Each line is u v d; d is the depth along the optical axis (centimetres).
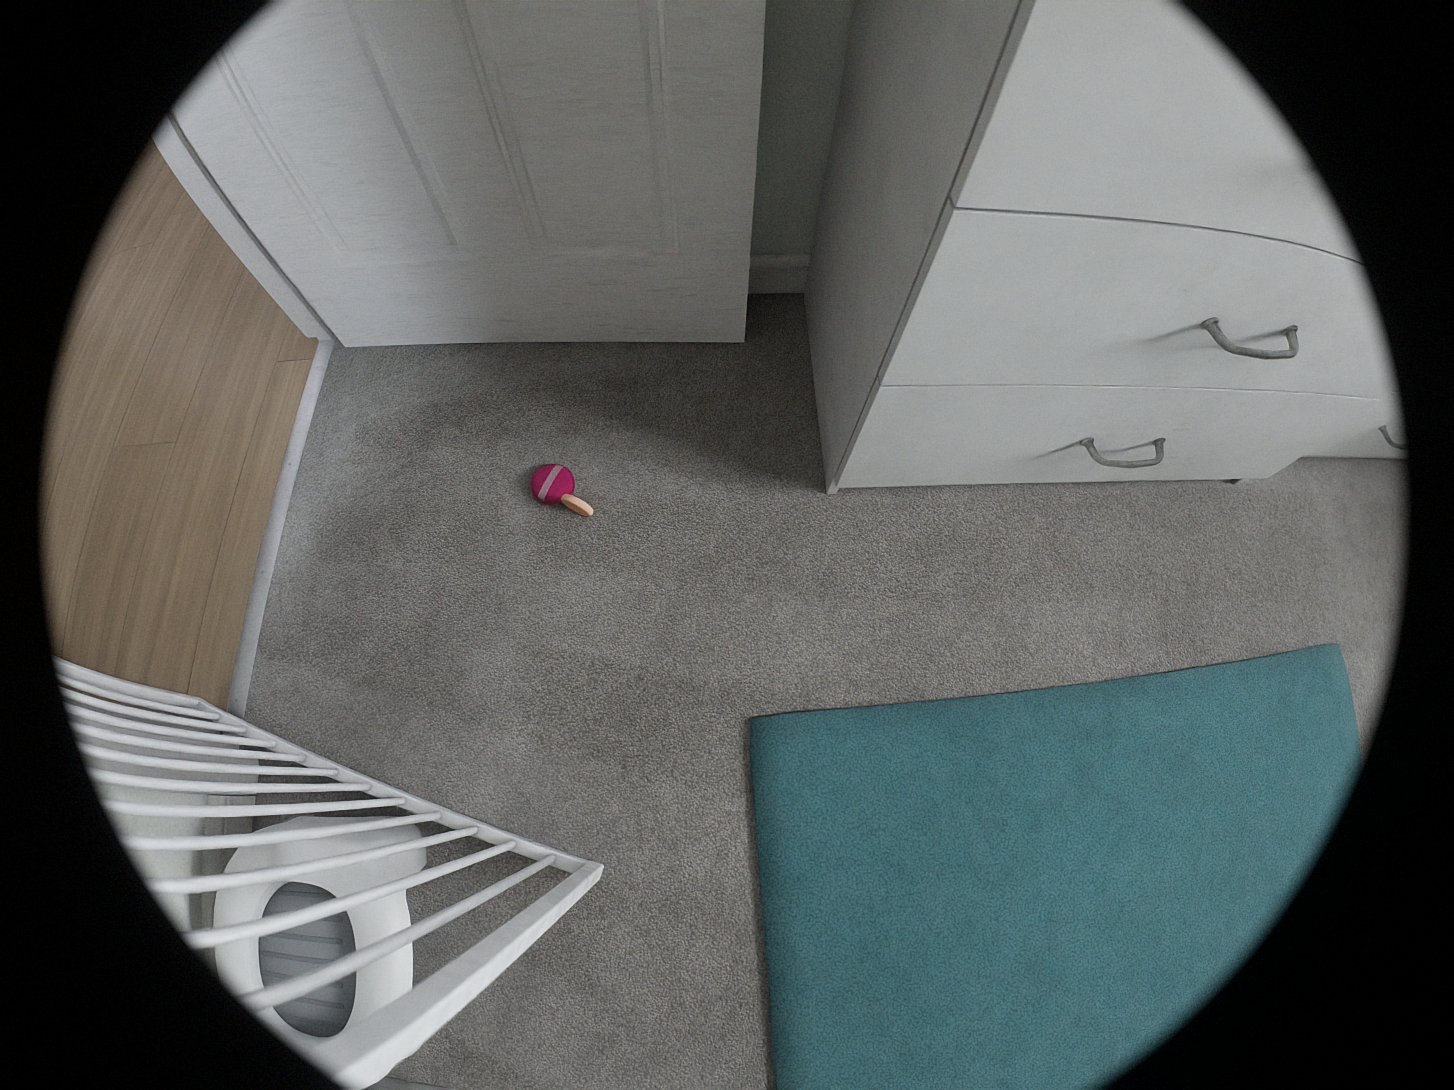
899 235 62.5
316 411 112.7
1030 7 33.1
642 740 90.3
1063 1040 72.5
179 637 94.5
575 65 68.8
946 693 93.5
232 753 68.1
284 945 65.4
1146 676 93.5
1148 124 40.1
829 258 98.0
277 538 102.0
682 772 88.6
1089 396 75.7
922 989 76.2
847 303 87.0
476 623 97.0
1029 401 76.7
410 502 105.2
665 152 81.6
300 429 110.7
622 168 83.0
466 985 33.7
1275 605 99.3
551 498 103.9
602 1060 73.0
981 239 51.6
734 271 101.4
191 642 94.3
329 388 114.8
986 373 70.8
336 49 63.5
